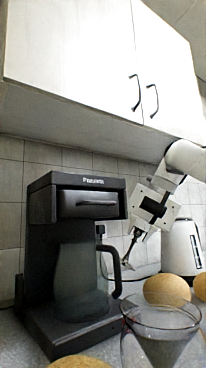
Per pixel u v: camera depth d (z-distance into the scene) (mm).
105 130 717
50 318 397
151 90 764
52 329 356
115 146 878
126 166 1015
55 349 318
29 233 484
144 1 1160
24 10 500
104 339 370
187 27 1332
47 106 552
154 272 824
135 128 714
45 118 615
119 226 907
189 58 1039
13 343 379
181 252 666
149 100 742
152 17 893
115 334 386
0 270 603
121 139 805
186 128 864
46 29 528
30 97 509
